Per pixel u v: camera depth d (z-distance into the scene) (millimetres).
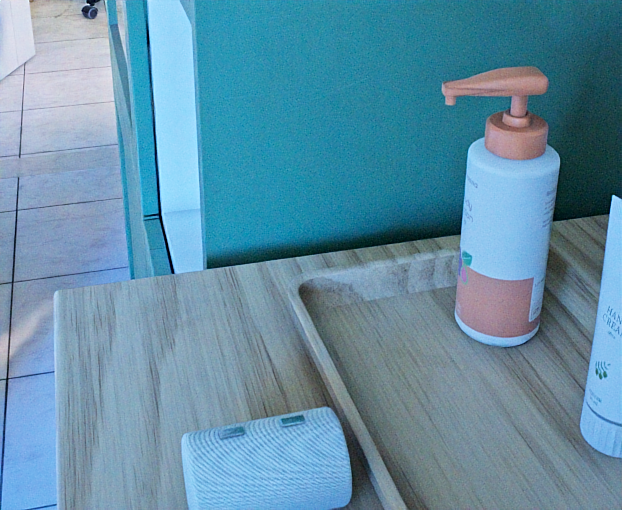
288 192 591
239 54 546
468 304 476
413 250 575
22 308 1938
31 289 2002
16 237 2204
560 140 624
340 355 472
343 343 481
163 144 920
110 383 465
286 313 517
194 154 932
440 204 622
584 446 412
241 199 586
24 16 3266
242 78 553
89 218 2282
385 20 559
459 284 482
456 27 572
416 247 579
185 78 898
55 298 535
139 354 485
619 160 642
